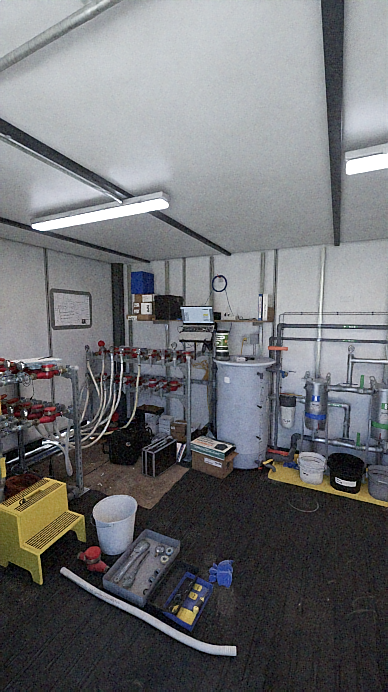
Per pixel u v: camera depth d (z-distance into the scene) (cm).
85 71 93.9
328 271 320.1
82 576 187.3
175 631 151.7
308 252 326.9
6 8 74.6
